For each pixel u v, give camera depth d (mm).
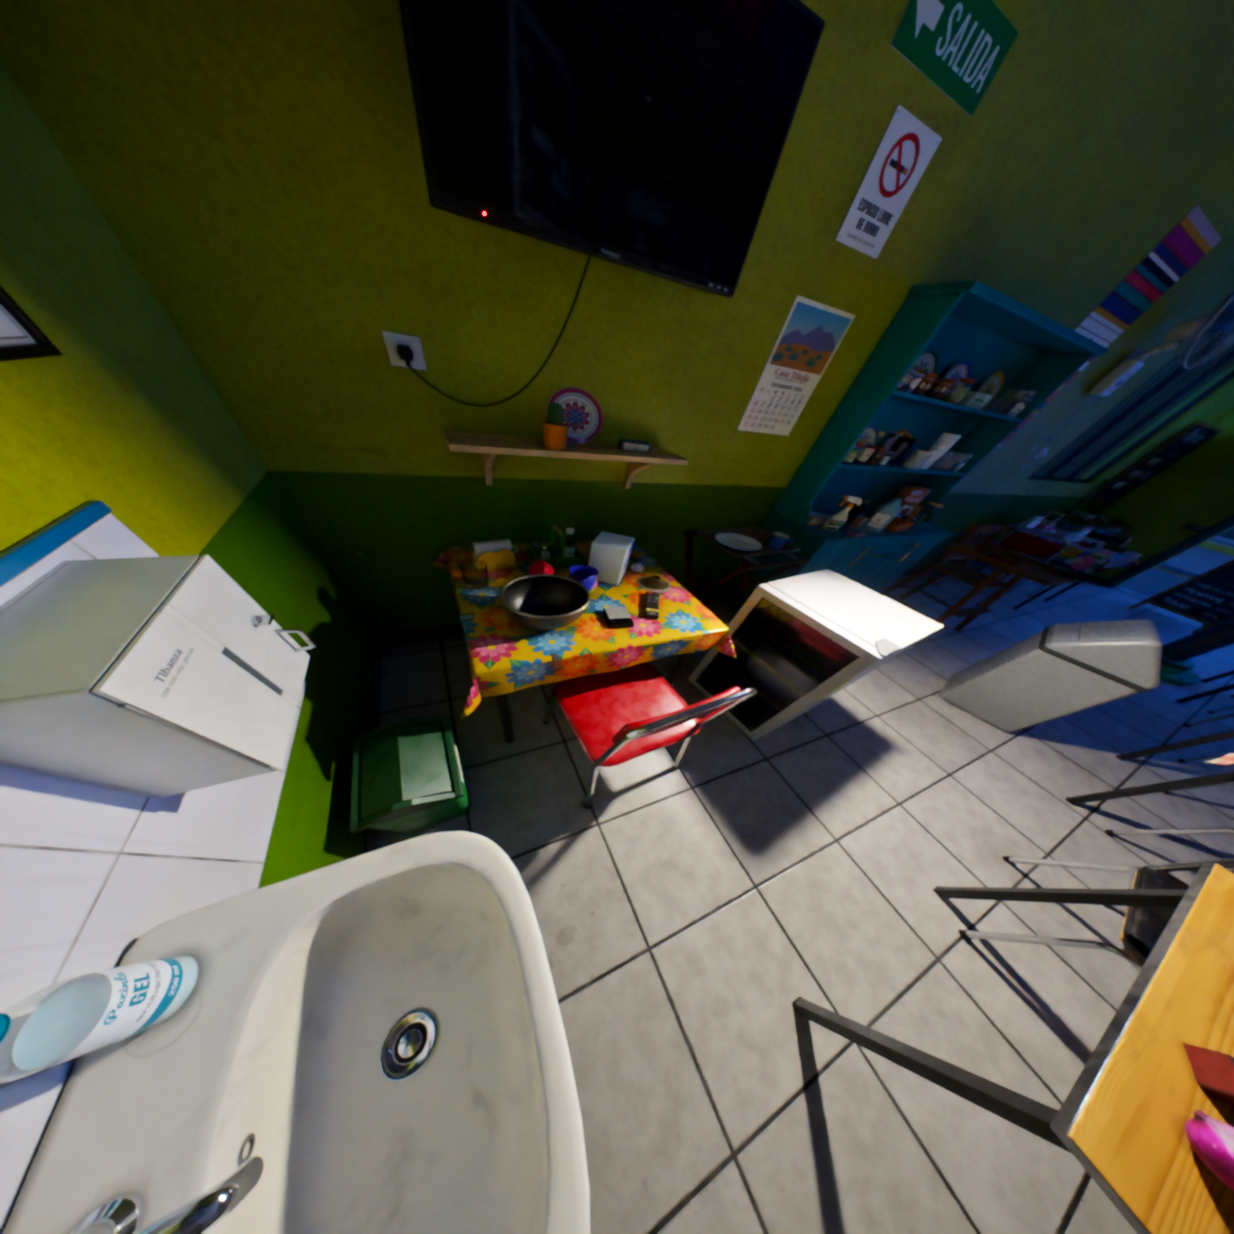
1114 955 1121
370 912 494
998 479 2603
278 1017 381
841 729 1727
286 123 615
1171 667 2581
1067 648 1554
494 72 564
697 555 2069
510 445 1041
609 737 1045
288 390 891
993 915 1162
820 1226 681
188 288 717
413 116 650
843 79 793
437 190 636
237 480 838
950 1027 932
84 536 443
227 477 800
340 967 458
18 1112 279
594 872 1095
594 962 932
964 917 1145
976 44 818
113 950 365
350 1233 329
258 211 674
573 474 1360
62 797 356
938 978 1010
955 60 827
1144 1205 381
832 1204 701
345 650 1245
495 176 645
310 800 798
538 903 1014
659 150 687
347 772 1017
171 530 597
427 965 477
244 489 859
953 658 2401
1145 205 1279
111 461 518
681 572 2154
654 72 615
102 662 313
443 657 1724
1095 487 3435
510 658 902
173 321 744
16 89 519
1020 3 792
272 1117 345
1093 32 870
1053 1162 781
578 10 547
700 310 1062
